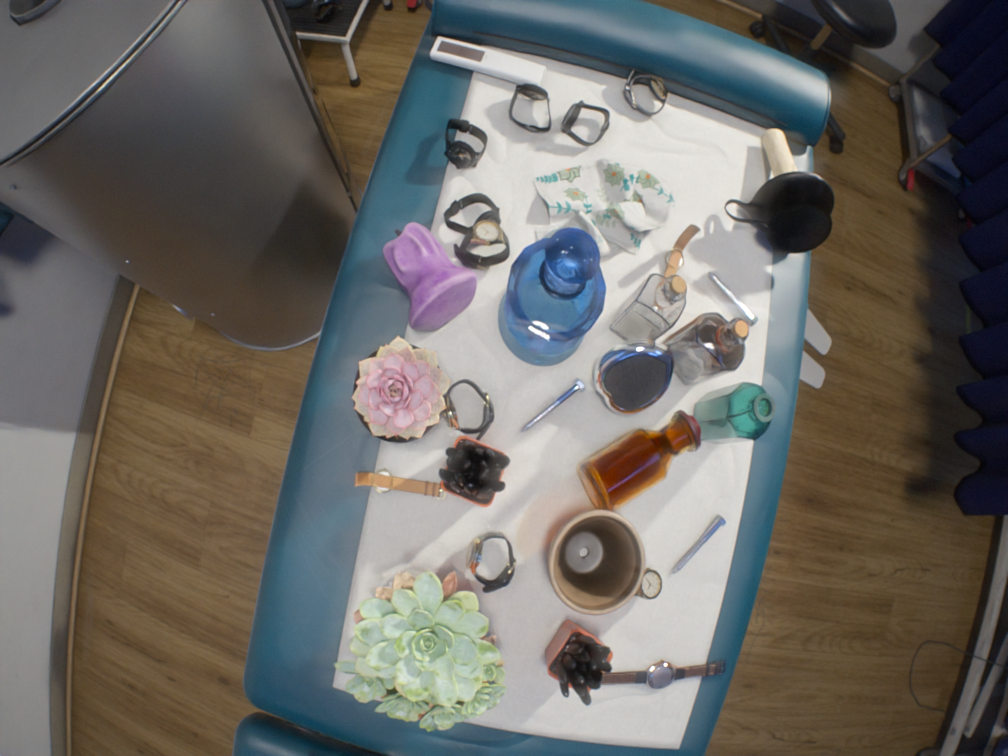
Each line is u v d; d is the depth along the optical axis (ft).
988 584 4.514
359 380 2.063
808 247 2.368
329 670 2.250
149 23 1.400
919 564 4.575
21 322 3.356
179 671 4.394
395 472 2.364
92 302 4.267
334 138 3.550
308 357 4.819
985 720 4.227
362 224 2.537
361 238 2.521
